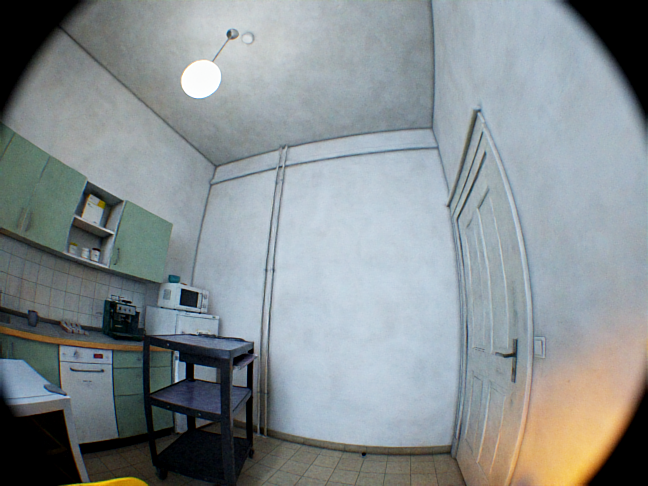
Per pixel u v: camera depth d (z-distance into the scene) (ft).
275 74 6.084
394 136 8.253
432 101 6.656
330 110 7.595
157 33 3.819
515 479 1.517
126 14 2.746
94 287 4.952
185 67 5.309
